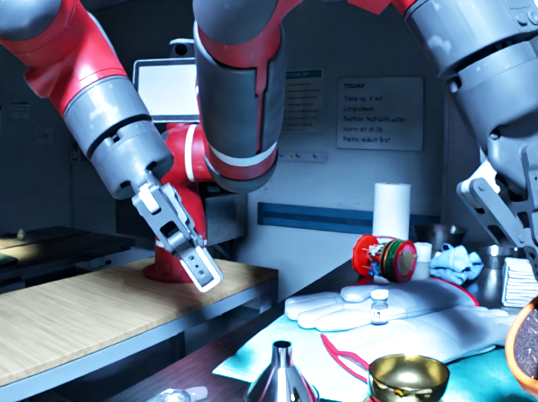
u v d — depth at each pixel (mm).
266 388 556
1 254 1474
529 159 290
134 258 3854
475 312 779
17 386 594
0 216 3452
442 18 288
